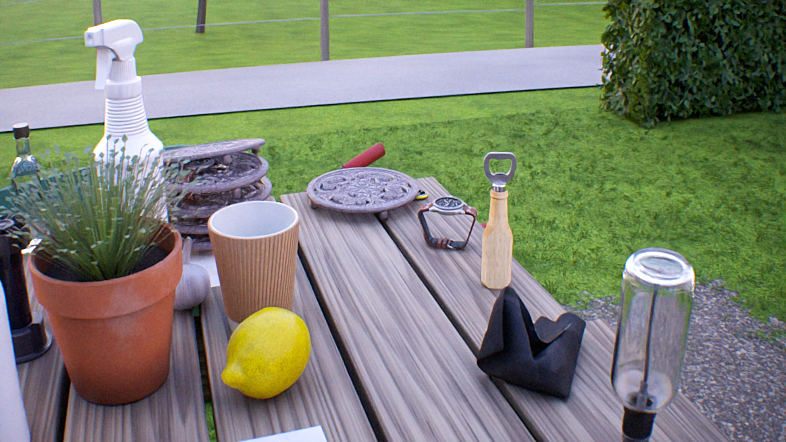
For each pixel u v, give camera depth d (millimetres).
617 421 687
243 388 704
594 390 735
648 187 3543
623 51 4593
